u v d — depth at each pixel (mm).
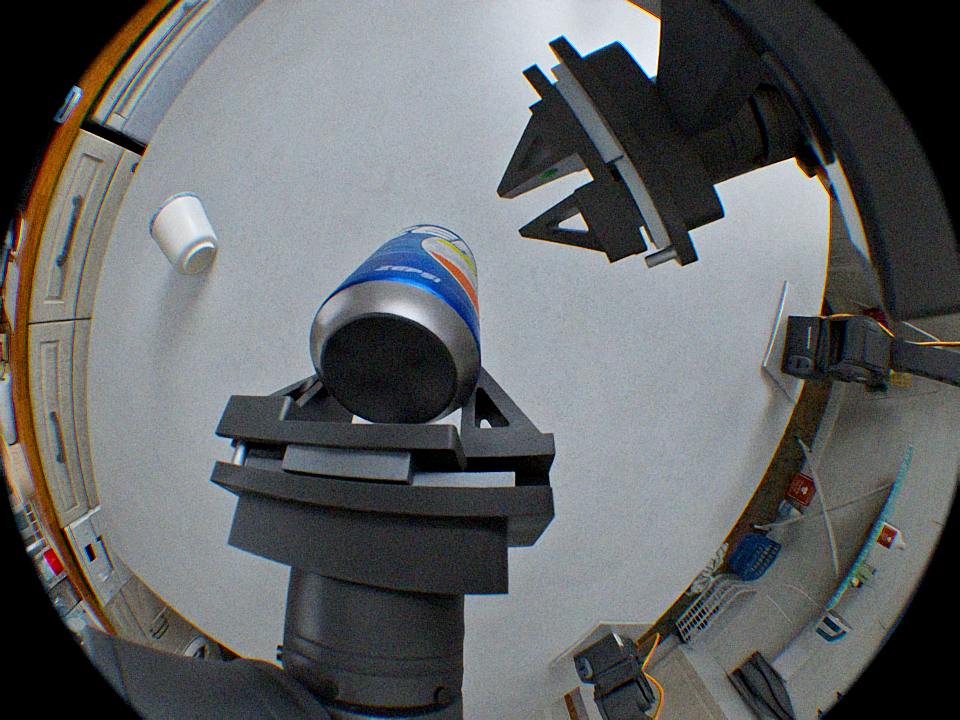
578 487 352
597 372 334
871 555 491
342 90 263
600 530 365
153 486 306
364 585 59
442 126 283
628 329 330
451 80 273
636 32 268
